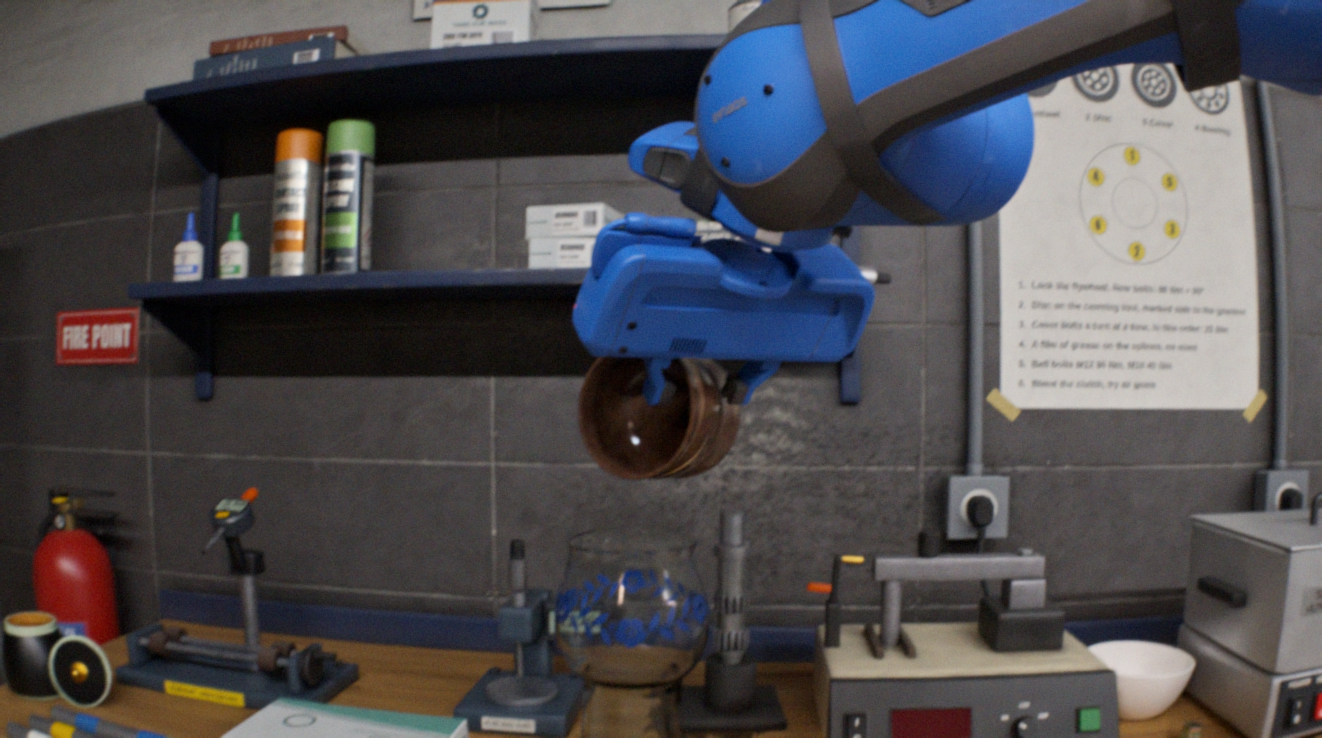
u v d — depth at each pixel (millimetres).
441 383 1226
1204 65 247
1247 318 1135
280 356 1244
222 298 1113
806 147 333
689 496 1204
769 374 610
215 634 1202
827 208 352
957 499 1133
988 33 274
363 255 1090
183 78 1256
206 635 1192
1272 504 1097
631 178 1198
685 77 1095
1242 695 790
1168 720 880
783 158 340
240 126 1241
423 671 1112
